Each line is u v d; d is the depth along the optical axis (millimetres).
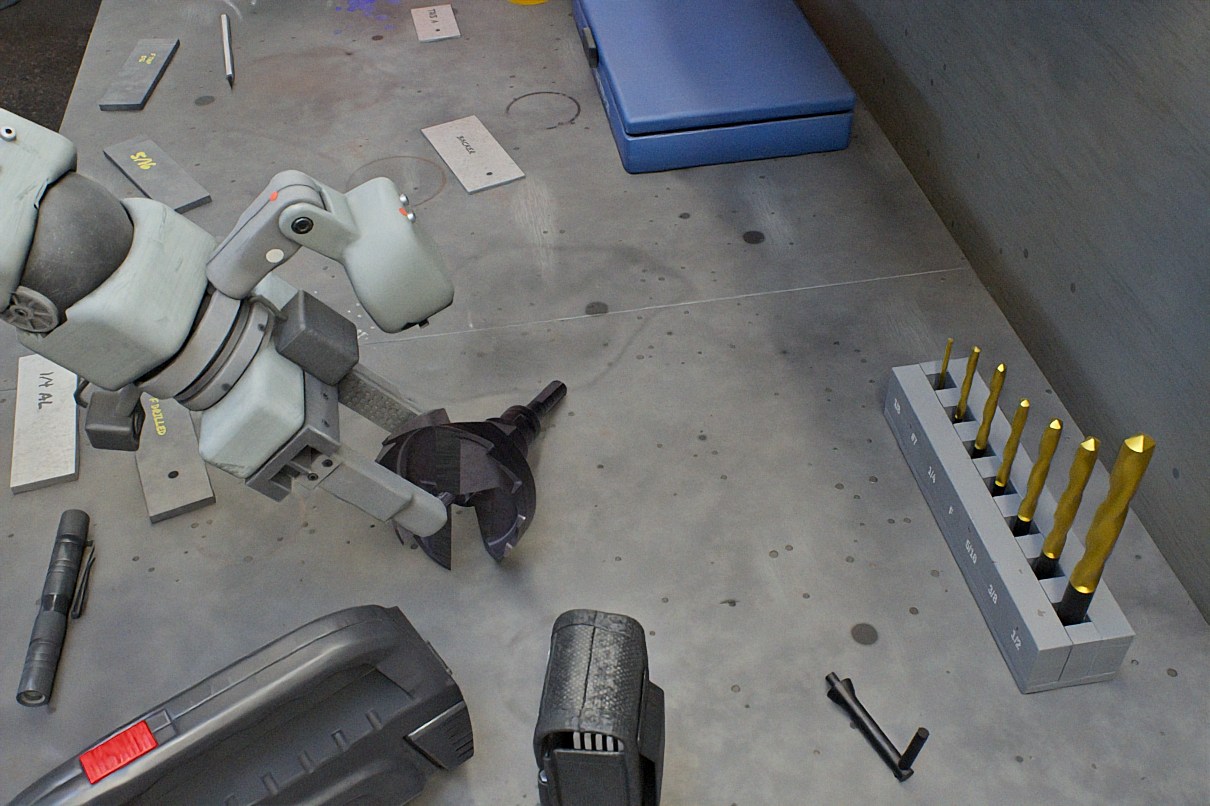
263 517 700
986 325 808
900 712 592
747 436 737
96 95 1082
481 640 632
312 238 528
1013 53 836
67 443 742
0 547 690
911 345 795
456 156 981
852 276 852
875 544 671
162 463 727
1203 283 656
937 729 585
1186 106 649
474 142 996
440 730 530
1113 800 555
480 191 947
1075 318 800
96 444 603
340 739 506
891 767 566
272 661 485
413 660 512
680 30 1029
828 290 841
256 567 673
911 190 929
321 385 572
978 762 571
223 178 973
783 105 936
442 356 802
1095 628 577
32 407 767
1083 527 676
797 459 721
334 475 573
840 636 627
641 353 797
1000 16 847
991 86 876
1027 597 592
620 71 978
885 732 584
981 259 932
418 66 1104
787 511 691
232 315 538
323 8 1200
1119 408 760
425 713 521
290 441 544
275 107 1056
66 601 647
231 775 494
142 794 489
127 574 672
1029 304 863
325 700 518
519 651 626
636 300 839
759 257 872
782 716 593
